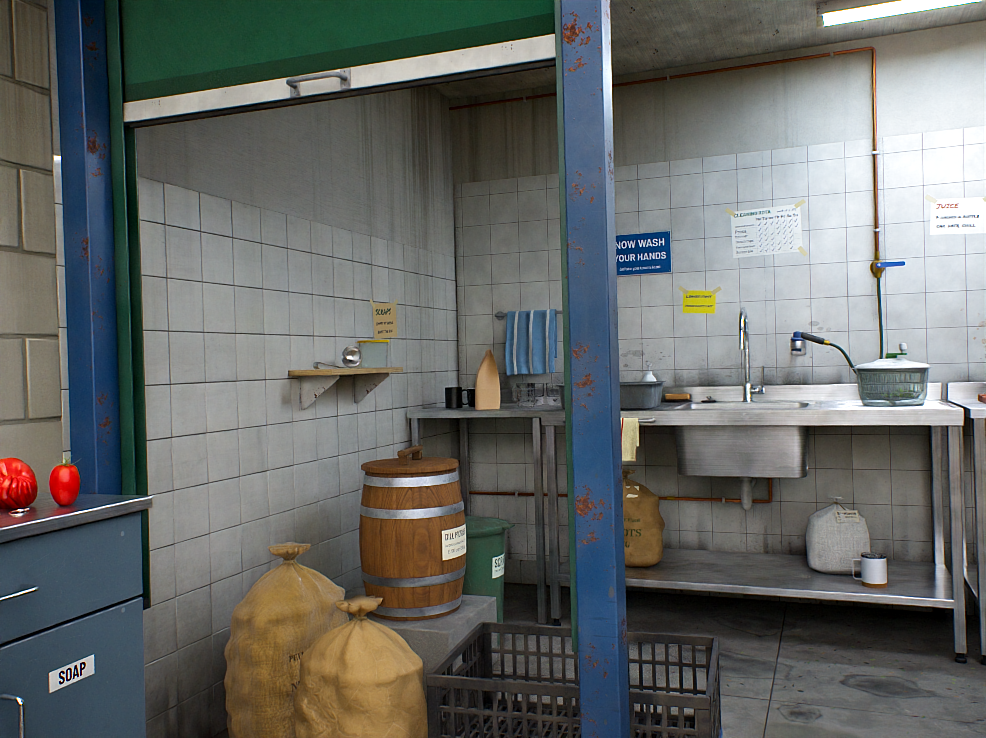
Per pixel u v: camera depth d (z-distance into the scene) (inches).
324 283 132.23
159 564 98.76
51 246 86.24
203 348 106.44
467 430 178.06
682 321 162.62
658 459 164.55
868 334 151.62
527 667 89.94
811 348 154.85
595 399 66.44
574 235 66.83
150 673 97.20
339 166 137.20
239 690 97.27
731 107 159.35
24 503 66.35
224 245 110.62
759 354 157.93
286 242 123.25
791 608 153.22
